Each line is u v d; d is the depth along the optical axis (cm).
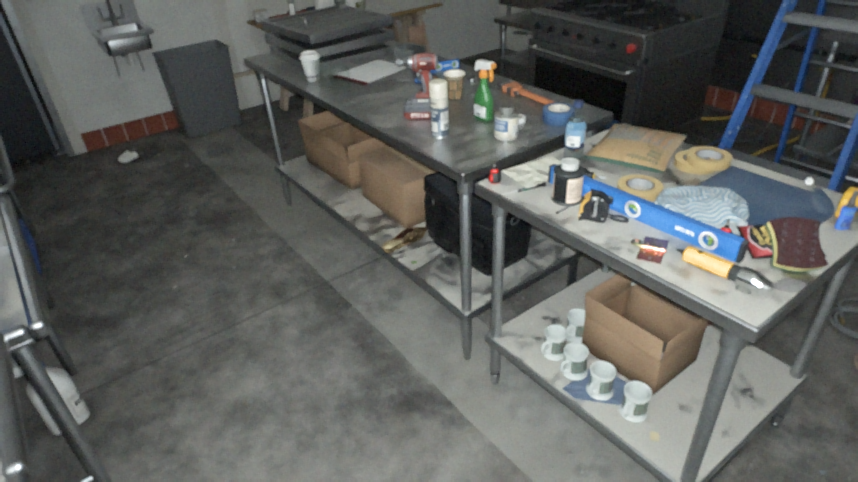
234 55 477.5
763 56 245.1
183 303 280.8
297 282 290.5
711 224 154.8
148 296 286.8
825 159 311.7
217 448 209.7
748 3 407.8
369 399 225.3
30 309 142.5
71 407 216.5
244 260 309.0
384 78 267.1
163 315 274.0
